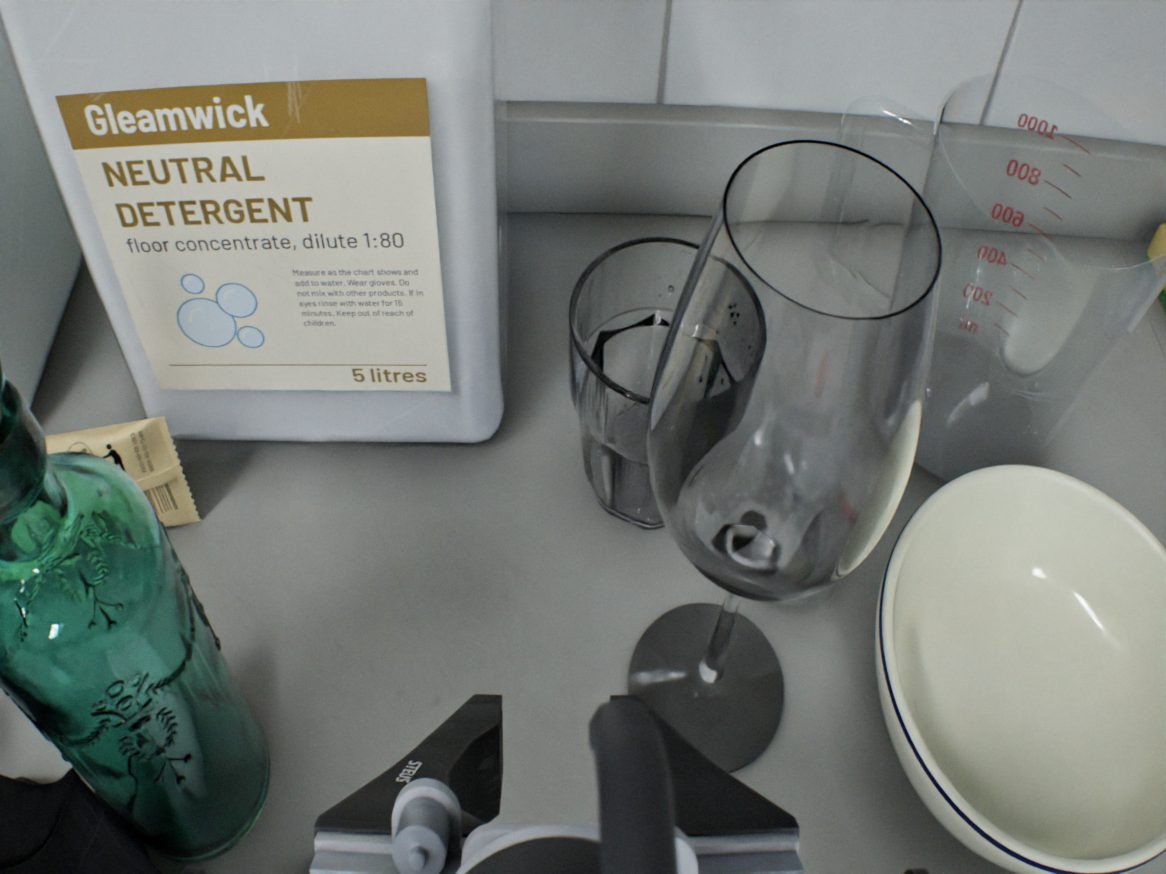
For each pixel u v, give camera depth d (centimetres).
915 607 40.8
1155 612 38.1
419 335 40.4
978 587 42.0
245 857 36.0
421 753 25.3
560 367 50.2
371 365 41.7
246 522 44.5
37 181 46.6
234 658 40.7
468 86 32.7
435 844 19.8
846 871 36.4
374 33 31.0
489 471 46.6
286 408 44.3
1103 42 49.5
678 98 53.1
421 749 25.5
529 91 52.7
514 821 37.4
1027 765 37.7
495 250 39.3
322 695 40.0
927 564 40.8
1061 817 36.1
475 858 18.8
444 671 40.8
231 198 35.0
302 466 46.4
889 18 49.3
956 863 36.5
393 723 39.5
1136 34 49.0
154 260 37.0
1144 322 53.8
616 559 44.1
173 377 41.9
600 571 43.7
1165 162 53.1
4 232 43.3
